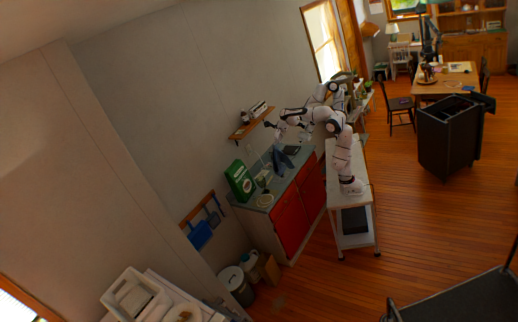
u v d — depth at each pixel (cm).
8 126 86.7
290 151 292.7
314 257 274.2
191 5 203.9
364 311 209.5
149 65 181.8
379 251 246.6
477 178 276.6
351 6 488.1
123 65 166.3
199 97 220.5
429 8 472.4
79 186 112.3
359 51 536.6
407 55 558.5
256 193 255.0
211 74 228.5
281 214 251.8
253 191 257.2
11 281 116.4
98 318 118.5
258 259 252.3
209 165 234.7
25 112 91.4
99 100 156.1
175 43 196.8
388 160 359.2
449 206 262.9
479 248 212.2
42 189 98.8
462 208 254.1
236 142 258.9
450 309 159.7
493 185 259.6
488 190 257.4
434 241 238.0
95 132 117.1
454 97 278.7
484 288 160.5
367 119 465.4
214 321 98.3
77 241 111.6
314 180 296.9
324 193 320.0
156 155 193.0
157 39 184.2
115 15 117.4
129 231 133.8
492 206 240.1
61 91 102.5
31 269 94.6
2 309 116.6
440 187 288.4
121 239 130.1
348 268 250.0
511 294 149.3
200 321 97.7
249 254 266.5
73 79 106.2
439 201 273.5
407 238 252.8
